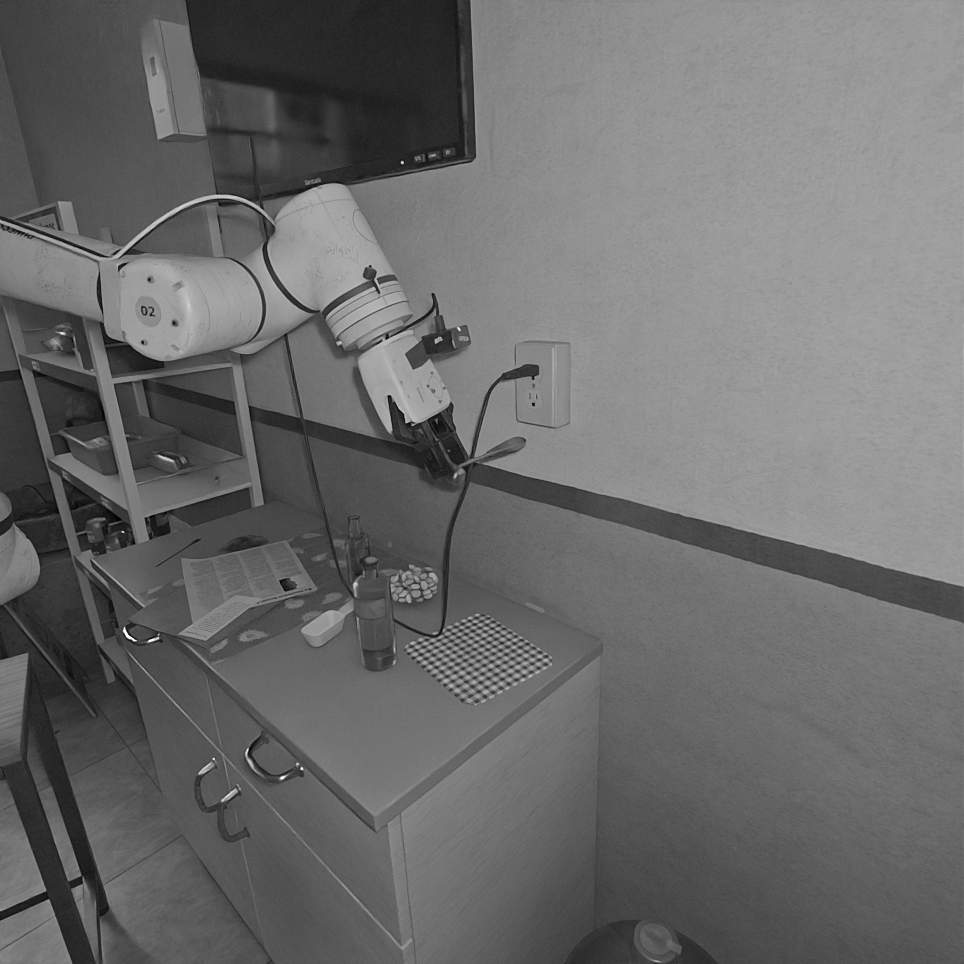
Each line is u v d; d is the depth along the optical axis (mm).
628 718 1009
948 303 592
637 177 768
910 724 713
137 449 1824
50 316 2539
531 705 885
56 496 2028
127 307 625
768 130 657
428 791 765
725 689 870
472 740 803
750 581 803
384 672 943
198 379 1829
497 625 1049
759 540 780
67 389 2632
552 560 1036
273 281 736
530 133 854
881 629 708
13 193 2380
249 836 1130
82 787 1806
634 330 824
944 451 624
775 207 672
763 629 807
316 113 1011
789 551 758
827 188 635
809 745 805
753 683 838
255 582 1220
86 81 1826
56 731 2013
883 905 792
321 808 857
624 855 1100
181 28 1339
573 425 933
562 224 857
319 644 1008
